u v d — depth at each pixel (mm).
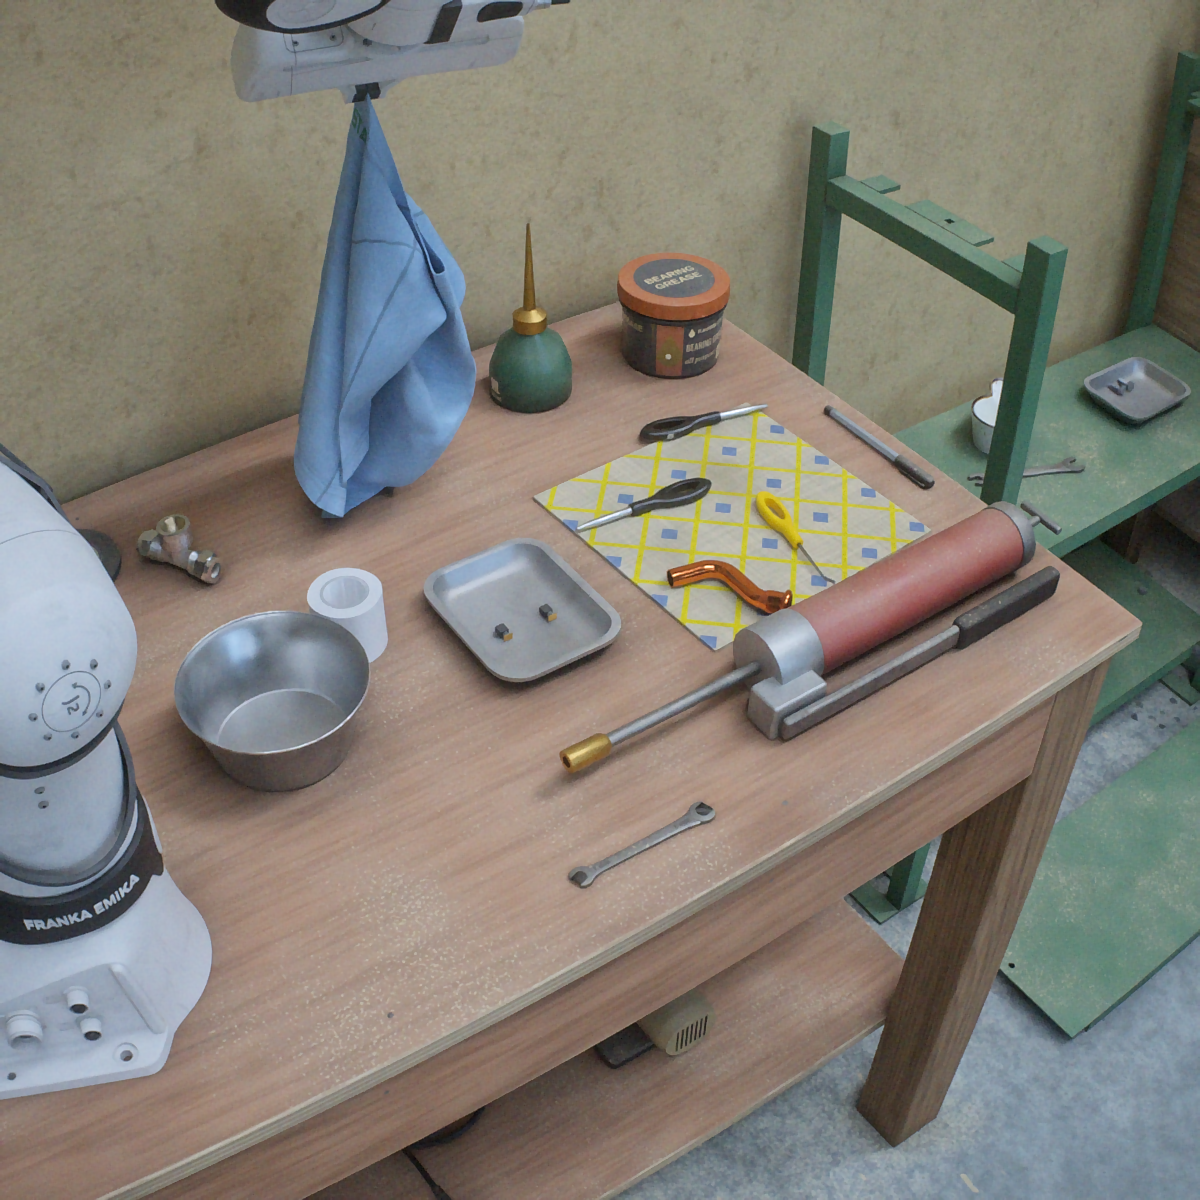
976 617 1091
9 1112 770
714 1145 1651
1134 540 2448
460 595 1139
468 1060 896
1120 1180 1584
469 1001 856
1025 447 1436
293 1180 860
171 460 1289
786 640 1027
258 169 1175
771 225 1582
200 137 1124
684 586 1150
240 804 972
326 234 1255
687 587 1149
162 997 810
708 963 1016
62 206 1081
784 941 1630
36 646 562
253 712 1037
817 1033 1532
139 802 789
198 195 1154
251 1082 803
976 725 1040
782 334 1695
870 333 1793
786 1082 1483
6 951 751
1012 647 1104
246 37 863
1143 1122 1648
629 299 1343
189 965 840
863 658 1093
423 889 922
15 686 560
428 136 1259
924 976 1444
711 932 990
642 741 1026
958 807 1127
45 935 743
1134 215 2014
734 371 1397
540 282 1436
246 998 850
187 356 1238
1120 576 2292
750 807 980
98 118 1057
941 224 1430
